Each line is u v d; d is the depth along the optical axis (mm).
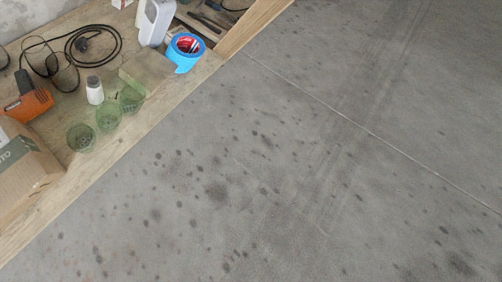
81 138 412
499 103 638
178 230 470
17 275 431
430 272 431
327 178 527
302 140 579
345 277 427
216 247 454
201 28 594
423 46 764
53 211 356
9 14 516
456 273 430
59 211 356
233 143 575
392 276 428
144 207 495
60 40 569
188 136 586
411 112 623
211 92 662
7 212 253
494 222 476
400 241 458
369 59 732
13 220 341
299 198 504
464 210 489
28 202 319
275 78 690
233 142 577
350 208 492
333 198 503
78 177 384
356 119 612
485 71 703
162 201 501
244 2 654
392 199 502
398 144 572
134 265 438
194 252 449
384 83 678
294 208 492
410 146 569
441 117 614
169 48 471
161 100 469
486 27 815
